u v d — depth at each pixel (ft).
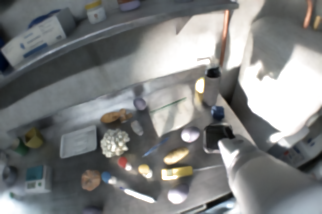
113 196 1.557
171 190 1.400
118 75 2.226
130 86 2.419
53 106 2.224
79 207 1.471
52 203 1.494
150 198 1.461
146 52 2.083
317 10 1.965
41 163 1.935
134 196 1.540
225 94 3.425
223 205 3.124
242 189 0.410
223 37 2.061
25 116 2.138
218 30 2.109
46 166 1.733
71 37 1.053
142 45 1.984
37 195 1.563
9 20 1.064
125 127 2.216
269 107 1.814
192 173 1.587
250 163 0.493
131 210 1.431
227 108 2.166
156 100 2.486
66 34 1.078
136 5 1.224
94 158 1.928
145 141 2.015
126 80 2.341
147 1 1.461
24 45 0.960
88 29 1.090
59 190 1.628
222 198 3.617
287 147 1.951
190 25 1.943
